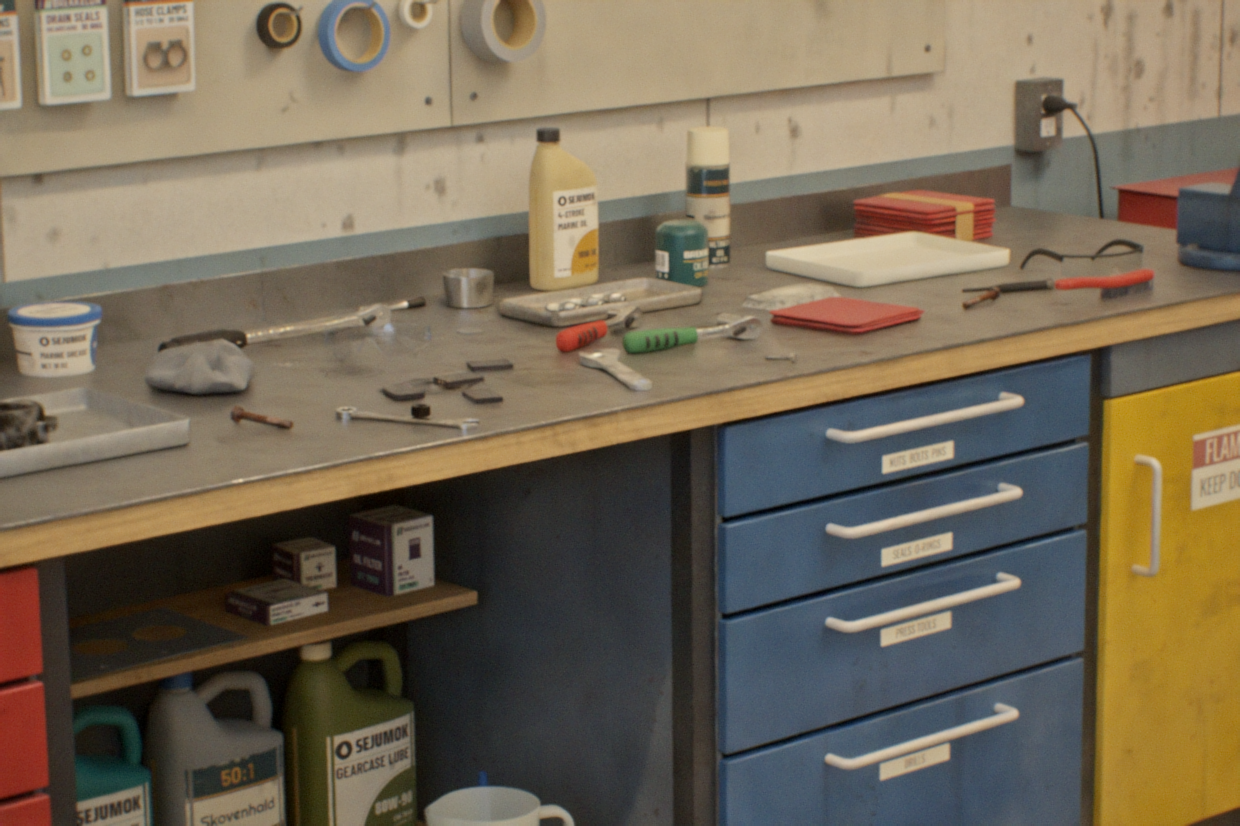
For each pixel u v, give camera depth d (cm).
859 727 409.4
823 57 486.9
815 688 402.9
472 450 358.7
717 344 408.7
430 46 437.4
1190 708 454.5
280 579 425.3
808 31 484.0
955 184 512.9
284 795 423.3
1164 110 545.8
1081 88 530.9
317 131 427.3
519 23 444.0
